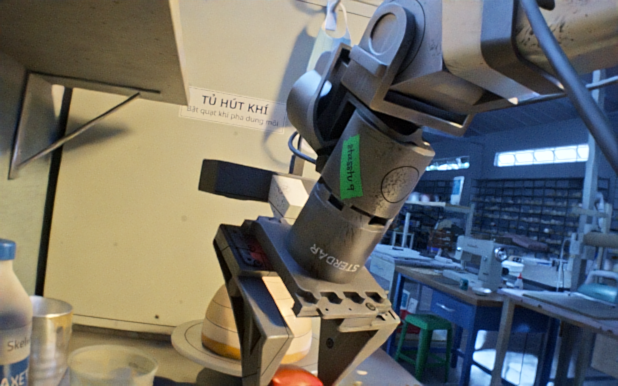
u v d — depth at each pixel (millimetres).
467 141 17498
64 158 791
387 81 243
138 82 622
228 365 579
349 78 266
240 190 349
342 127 315
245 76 871
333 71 323
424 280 2959
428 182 21788
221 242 322
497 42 193
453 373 3359
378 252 3882
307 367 618
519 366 3687
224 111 860
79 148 797
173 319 837
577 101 88
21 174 667
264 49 879
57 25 400
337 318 299
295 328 629
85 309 798
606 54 180
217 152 858
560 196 12514
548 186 13062
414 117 266
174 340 638
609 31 165
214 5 856
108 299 808
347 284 310
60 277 788
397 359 3242
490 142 17266
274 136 884
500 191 16220
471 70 215
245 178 350
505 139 16355
